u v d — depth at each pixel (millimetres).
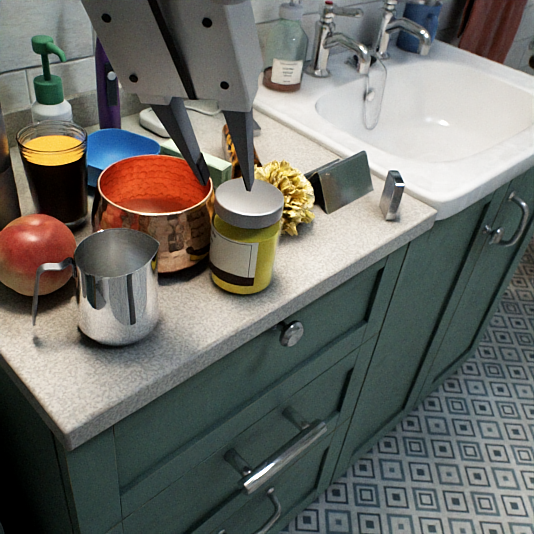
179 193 711
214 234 592
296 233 712
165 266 611
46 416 498
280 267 668
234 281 608
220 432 736
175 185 704
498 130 1234
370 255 716
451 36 1509
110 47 397
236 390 723
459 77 1261
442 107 1294
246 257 587
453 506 1374
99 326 528
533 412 1617
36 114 729
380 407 1248
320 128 942
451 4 1427
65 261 510
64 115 737
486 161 915
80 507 596
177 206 718
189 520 837
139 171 682
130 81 422
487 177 864
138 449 632
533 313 1940
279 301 624
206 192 679
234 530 1000
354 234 734
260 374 747
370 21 1238
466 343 1514
